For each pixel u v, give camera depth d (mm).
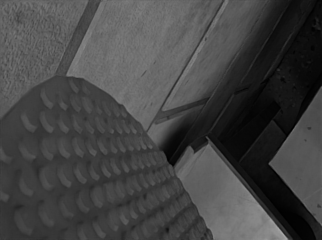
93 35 202
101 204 56
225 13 356
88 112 71
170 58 314
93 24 197
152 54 279
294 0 677
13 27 151
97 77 234
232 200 464
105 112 78
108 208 58
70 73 208
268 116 942
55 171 51
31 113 52
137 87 295
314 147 363
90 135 66
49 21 166
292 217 874
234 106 829
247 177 471
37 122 52
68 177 52
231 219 465
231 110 827
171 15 263
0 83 165
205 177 487
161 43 279
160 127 418
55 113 59
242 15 413
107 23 205
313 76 1112
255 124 789
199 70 403
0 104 174
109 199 60
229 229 467
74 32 190
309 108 366
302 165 372
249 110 1257
